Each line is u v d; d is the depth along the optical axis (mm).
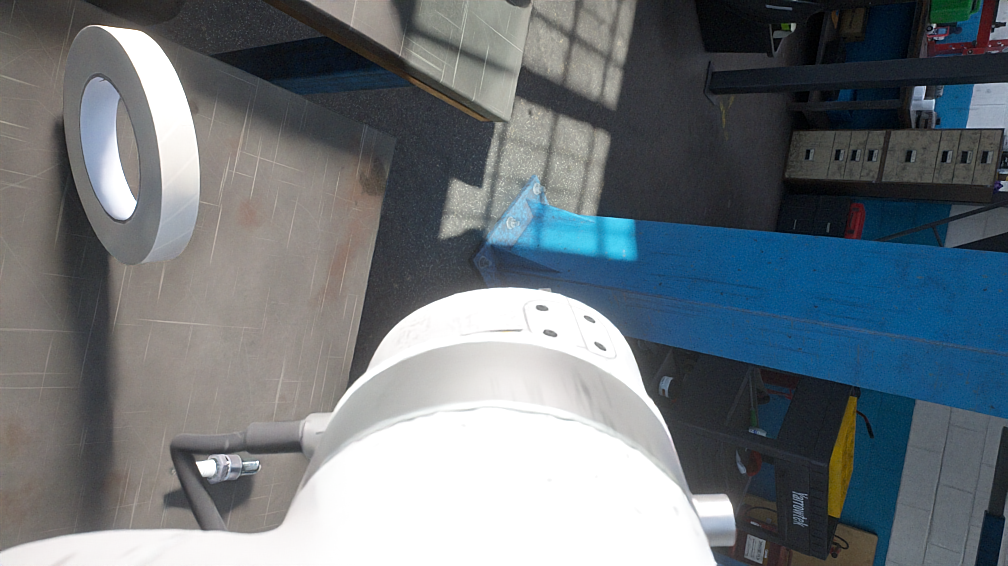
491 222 2046
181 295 436
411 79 550
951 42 4859
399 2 489
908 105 4172
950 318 1350
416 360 111
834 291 1510
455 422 91
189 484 151
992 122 4637
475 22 562
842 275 1534
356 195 545
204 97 428
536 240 2096
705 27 3159
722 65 3508
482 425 90
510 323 144
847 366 1530
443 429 90
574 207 2452
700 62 3248
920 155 4349
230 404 478
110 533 83
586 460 87
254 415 496
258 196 471
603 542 73
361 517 79
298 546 76
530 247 2081
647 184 2954
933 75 2745
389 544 72
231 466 466
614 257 1891
